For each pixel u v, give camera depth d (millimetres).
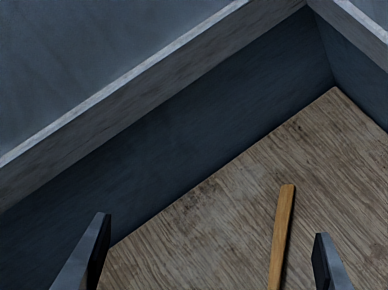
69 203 497
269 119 575
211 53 478
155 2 429
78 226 518
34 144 436
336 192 533
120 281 530
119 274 534
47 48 403
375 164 540
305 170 550
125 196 528
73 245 529
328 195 533
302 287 496
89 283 222
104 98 446
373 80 506
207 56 478
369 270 493
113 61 438
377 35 426
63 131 443
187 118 514
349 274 494
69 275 205
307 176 547
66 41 408
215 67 497
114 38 427
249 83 531
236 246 526
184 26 455
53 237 510
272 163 560
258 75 531
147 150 510
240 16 472
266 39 511
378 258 496
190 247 534
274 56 528
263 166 561
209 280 515
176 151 530
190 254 530
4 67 394
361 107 579
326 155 554
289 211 520
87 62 427
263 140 575
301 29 527
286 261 510
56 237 511
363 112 570
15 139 432
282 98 567
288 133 573
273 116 576
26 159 440
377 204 520
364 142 553
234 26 475
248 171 561
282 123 590
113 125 466
